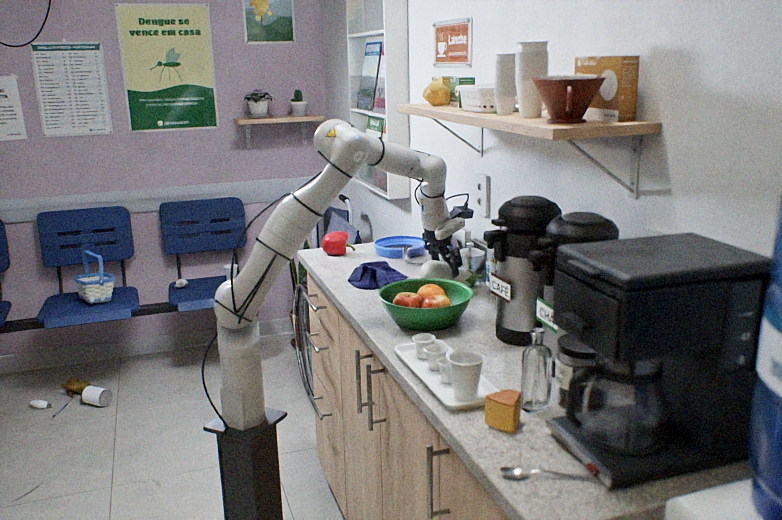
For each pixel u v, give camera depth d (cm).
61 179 354.4
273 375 357.5
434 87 190.8
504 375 143.0
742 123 118.2
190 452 288.4
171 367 369.6
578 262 105.1
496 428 122.3
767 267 101.3
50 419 317.9
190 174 373.8
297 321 380.9
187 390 343.2
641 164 143.6
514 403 120.0
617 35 146.5
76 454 288.8
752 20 114.1
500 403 120.6
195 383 350.5
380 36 285.1
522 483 106.7
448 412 128.6
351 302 188.2
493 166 205.8
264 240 151.4
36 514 250.6
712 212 126.7
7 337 364.5
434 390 133.2
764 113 113.8
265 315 406.4
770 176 114.0
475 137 215.1
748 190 118.5
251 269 151.5
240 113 374.4
